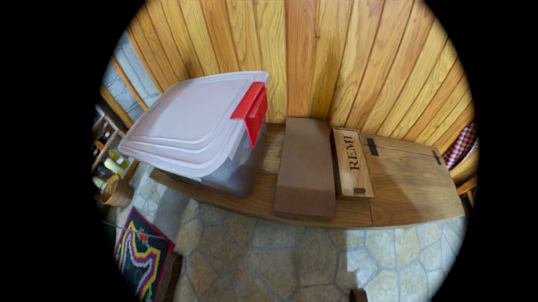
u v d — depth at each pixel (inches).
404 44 8.87
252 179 16.32
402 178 15.09
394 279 18.10
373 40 10.15
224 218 29.21
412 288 15.43
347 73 13.82
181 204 30.78
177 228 26.71
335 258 23.36
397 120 16.97
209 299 18.04
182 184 15.89
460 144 13.44
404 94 13.37
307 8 9.24
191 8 8.90
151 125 9.34
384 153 17.89
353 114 18.43
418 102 13.31
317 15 9.77
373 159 17.34
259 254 24.62
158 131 8.58
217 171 17.13
